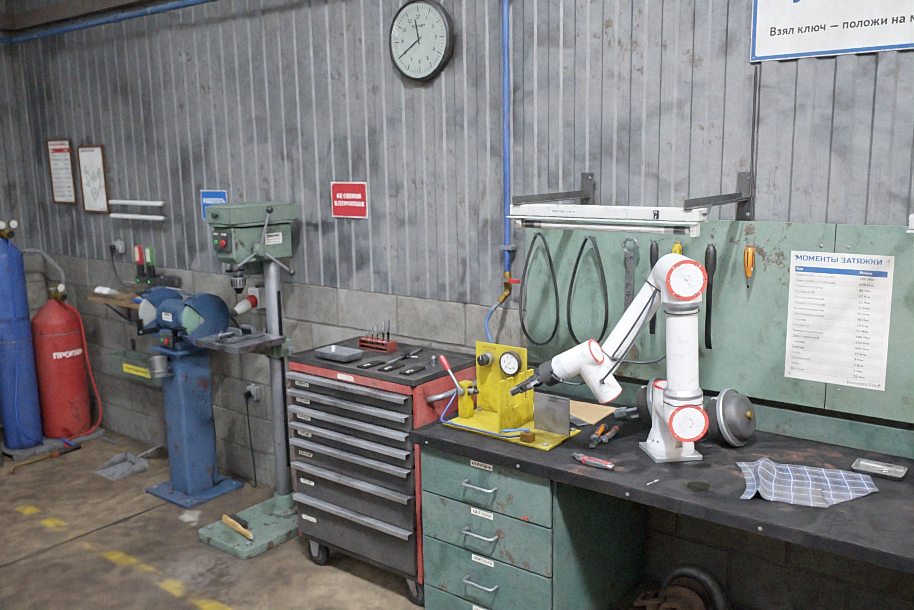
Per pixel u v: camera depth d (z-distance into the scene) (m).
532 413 2.930
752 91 2.695
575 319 3.183
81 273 5.581
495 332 3.486
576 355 2.437
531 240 3.253
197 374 4.460
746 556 2.945
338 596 3.470
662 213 2.433
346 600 3.437
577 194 3.077
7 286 5.030
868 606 2.706
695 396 2.391
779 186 2.688
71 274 5.668
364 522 3.380
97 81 5.101
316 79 3.927
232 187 4.445
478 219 3.455
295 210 3.951
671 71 2.844
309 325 4.215
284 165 4.148
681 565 2.878
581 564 2.754
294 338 4.303
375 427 3.273
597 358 2.423
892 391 2.525
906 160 2.452
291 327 4.305
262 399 4.551
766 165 2.695
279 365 4.037
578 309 3.168
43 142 5.645
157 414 5.251
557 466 2.529
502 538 2.715
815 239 2.596
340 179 3.929
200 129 4.531
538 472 2.558
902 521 2.115
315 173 4.017
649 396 2.769
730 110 2.740
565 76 3.108
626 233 2.995
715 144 2.796
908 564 1.933
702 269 2.318
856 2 2.461
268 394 4.510
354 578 3.616
